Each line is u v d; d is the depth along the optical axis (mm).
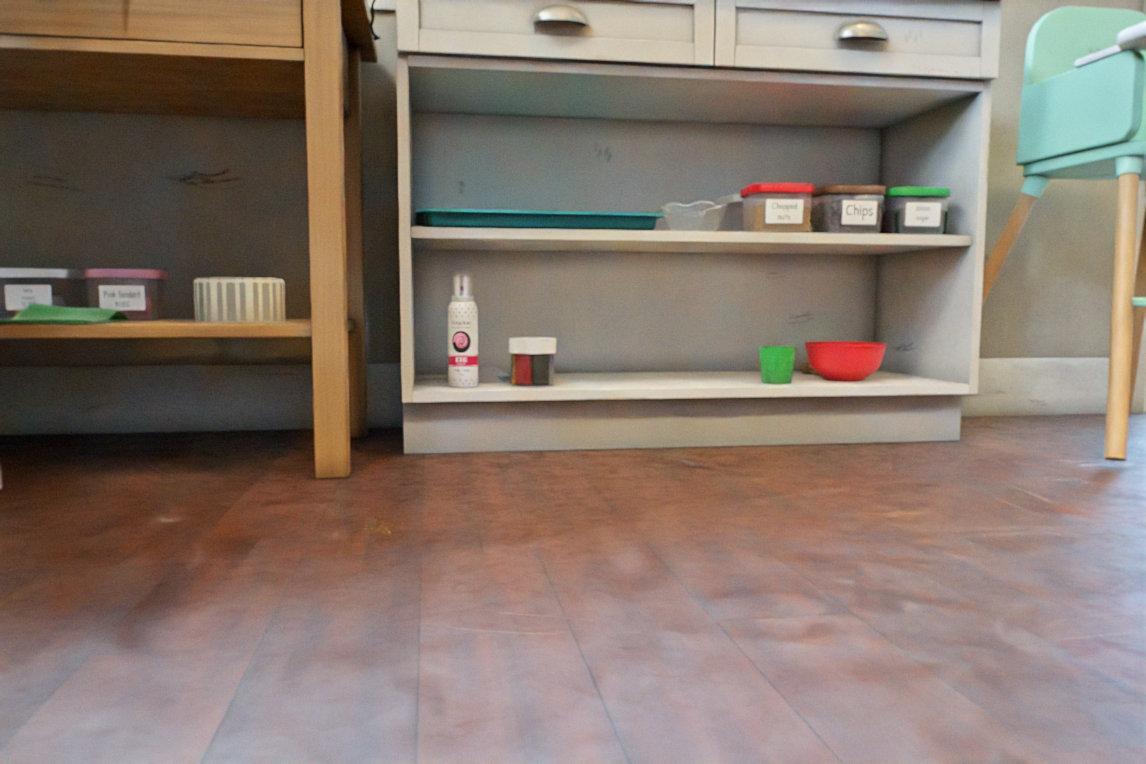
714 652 698
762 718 587
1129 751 545
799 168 2005
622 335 1978
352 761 531
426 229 1531
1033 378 2167
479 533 1053
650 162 1950
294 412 1897
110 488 1299
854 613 786
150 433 1836
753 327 2024
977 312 1697
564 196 1927
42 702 608
